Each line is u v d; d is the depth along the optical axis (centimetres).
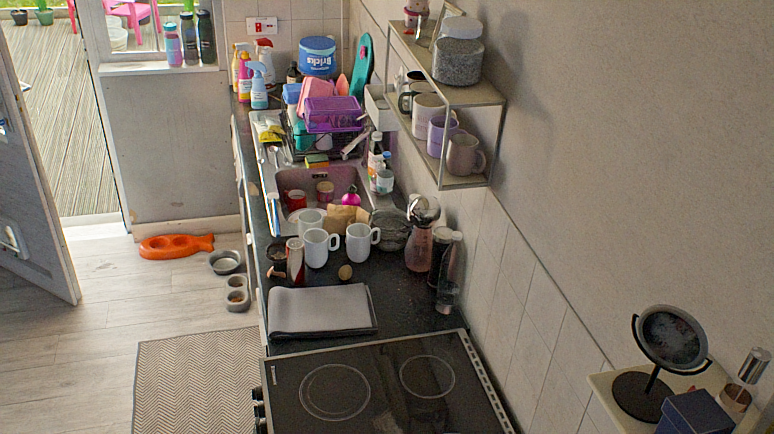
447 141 160.9
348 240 214.3
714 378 94.4
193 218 365.8
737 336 92.9
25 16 609.2
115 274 342.2
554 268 143.7
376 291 208.8
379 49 269.1
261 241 226.1
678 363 84.1
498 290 173.7
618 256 119.4
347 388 174.8
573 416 140.8
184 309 324.4
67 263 310.2
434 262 202.9
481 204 179.0
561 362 143.6
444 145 161.4
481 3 166.9
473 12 172.5
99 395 279.8
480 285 186.1
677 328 82.2
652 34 103.9
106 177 415.6
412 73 205.5
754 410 90.1
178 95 321.6
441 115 181.1
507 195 163.7
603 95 118.7
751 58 85.4
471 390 176.7
